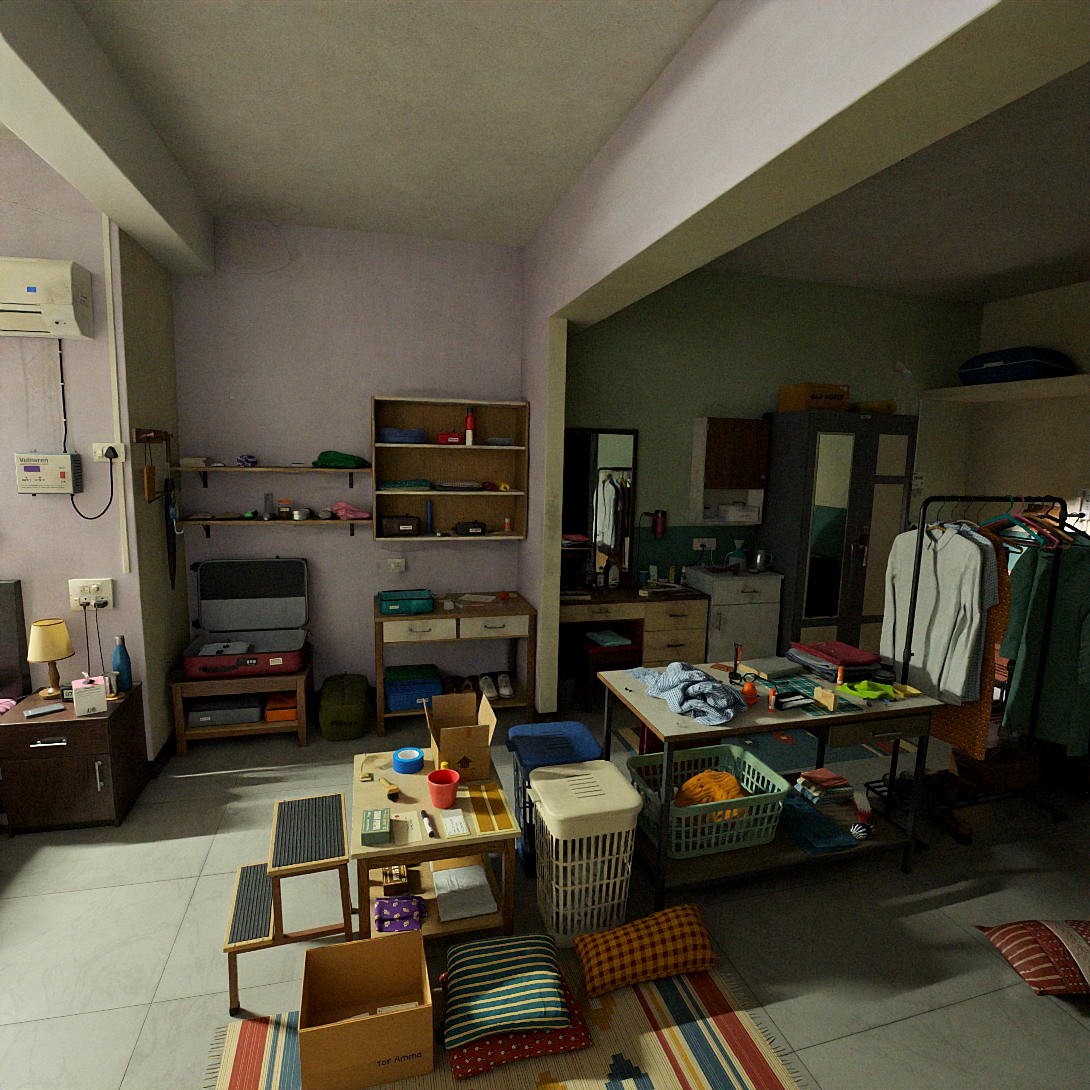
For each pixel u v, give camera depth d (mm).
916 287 4609
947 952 2096
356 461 3736
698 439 4414
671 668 2365
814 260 4069
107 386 2812
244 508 3777
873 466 4295
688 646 4216
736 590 4252
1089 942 1957
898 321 4808
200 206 3235
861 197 3050
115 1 1760
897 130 1377
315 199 3250
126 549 2919
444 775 2170
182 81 2175
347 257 3725
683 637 4196
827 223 3412
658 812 2579
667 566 4584
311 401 3790
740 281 4412
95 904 2227
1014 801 3057
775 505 4458
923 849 2614
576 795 2112
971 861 2589
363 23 1868
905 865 2510
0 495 2760
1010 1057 1706
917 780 2454
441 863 2335
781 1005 1888
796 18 1428
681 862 2322
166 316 3412
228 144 2649
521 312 4043
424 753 2483
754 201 1807
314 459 3843
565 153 2696
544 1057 1705
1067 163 2589
